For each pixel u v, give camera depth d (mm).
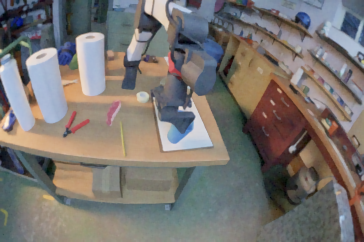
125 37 1814
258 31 2316
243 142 1830
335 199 440
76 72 672
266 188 1380
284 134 1293
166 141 533
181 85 338
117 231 826
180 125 402
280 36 1736
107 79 698
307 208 640
